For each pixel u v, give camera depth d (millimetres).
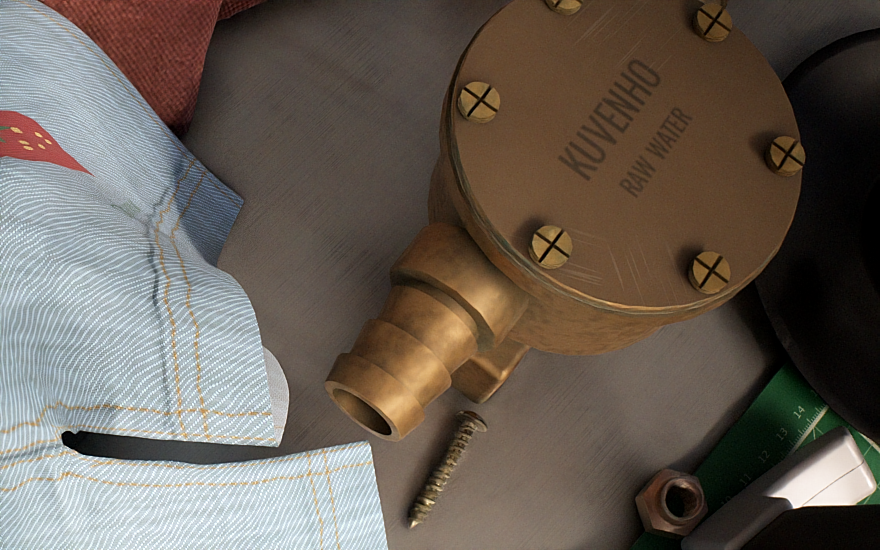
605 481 446
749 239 352
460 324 366
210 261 422
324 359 457
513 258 352
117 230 370
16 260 358
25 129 399
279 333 459
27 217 362
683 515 437
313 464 408
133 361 345
